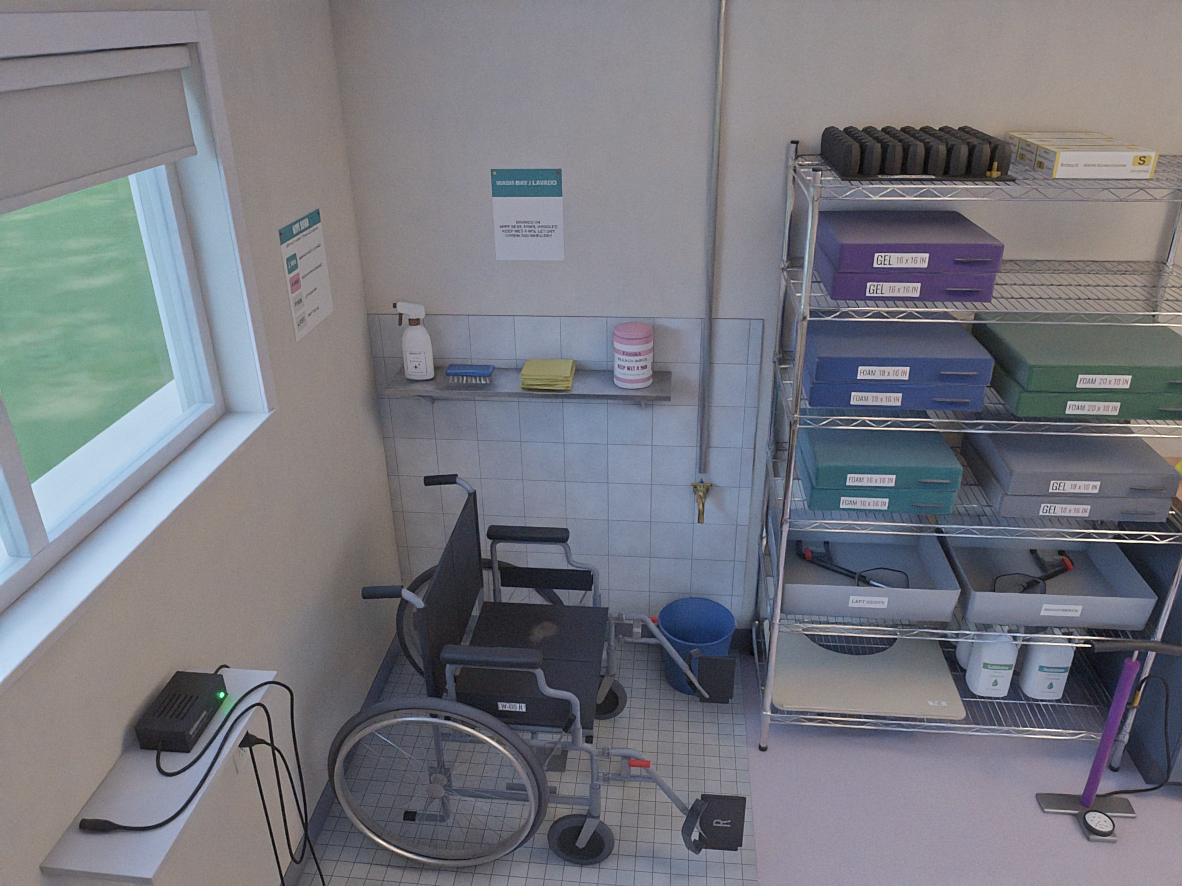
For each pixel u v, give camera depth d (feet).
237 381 7.104
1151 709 8.798
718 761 9.288
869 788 8.925
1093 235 8.353
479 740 7.637
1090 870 7.987
